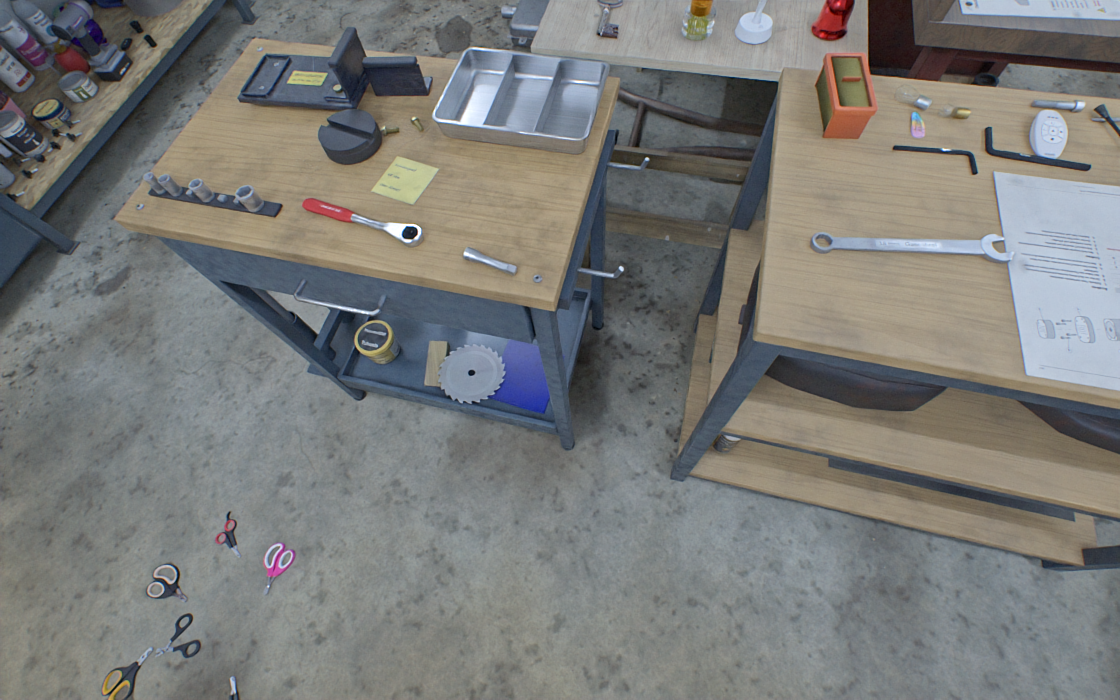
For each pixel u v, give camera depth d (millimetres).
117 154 2105
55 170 1798
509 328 795
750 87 2023
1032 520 1169
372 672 1230
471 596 1288
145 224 789
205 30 2450
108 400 1605
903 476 1224
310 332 1351
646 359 1540
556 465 1418
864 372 848
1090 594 1199
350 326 1523
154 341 1690
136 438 1541
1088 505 832
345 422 1518
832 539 1289
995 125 732
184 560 1375
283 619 1295
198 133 872
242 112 889
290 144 845
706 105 1996
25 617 1339
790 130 755
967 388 617
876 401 880
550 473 1410
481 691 1198
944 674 1152
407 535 1364
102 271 1837
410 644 1251
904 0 1585
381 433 1495
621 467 1404
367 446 1480
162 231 791
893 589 1231
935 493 1208
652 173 1862
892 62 1753
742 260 1084
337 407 1541
